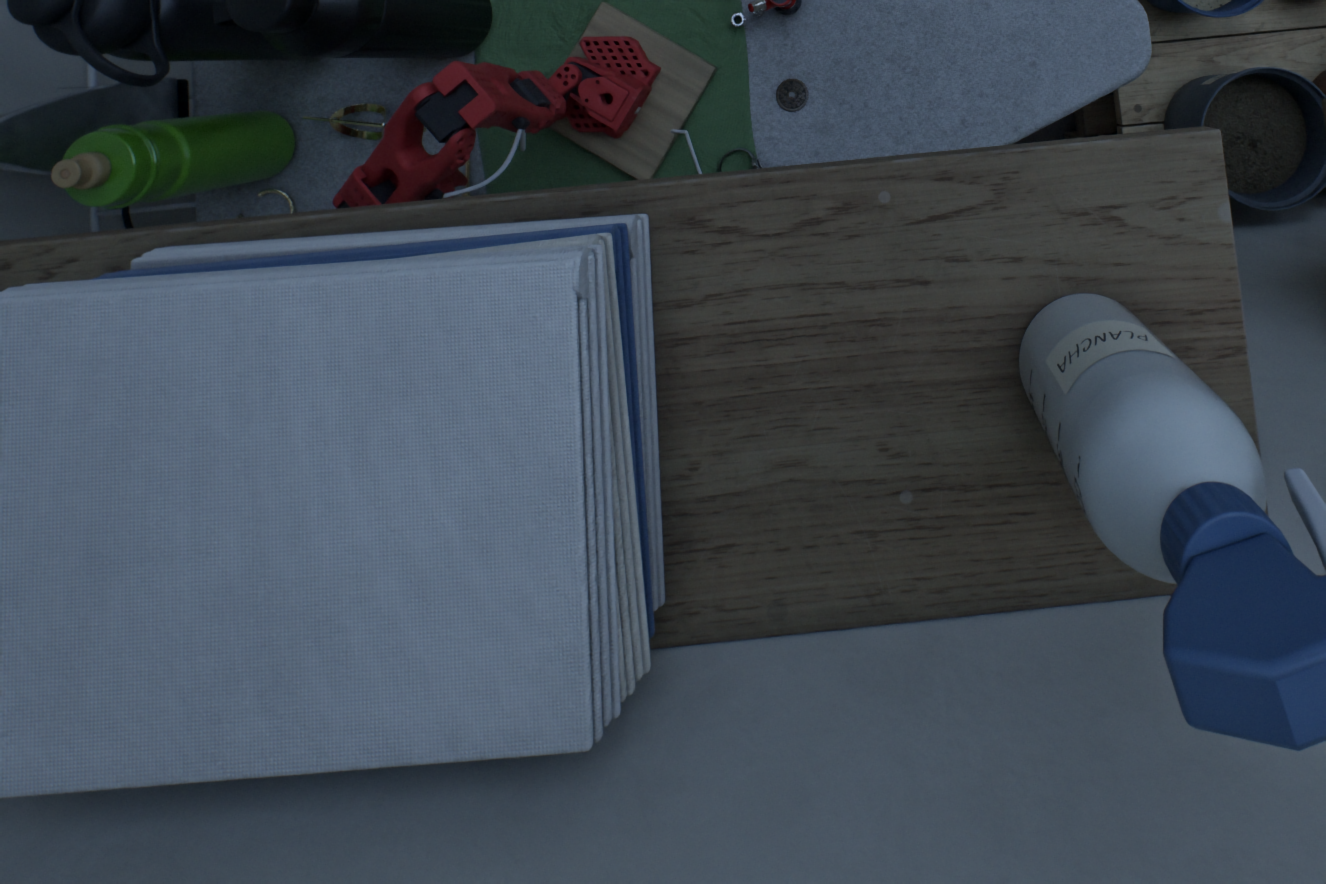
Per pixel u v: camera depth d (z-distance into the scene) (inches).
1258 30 48.94
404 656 12.16
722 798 12.24
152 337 12.49
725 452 15.75
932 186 16.19
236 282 12.65
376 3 24.92
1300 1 49.10
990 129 32.72
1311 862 10.52
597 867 11.34
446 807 12.52
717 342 15.91
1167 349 13.45
